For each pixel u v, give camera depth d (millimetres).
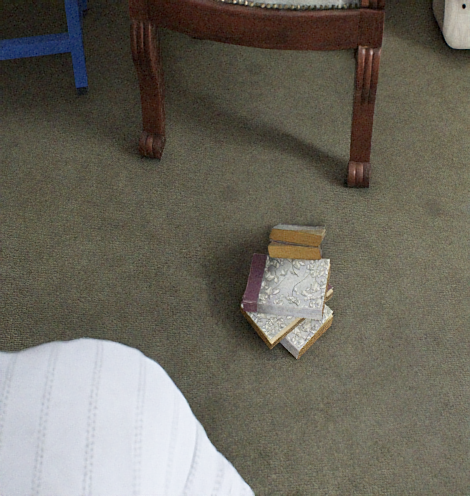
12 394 954
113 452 917
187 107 2214
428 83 2265
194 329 1767
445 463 1568
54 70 2319
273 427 1620
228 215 1970
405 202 1990
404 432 1610
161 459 952
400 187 2021
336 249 1901
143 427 953
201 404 1654
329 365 1707
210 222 1957
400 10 2478
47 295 1828
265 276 1766
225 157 2093
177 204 1994
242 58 2343
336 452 1585
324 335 1753
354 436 1606
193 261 1883
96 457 908
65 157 2100
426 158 2083
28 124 2180
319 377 1689
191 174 2057
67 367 978
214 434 1612
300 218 1961
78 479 890
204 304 1808
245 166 2072
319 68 2311
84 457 906
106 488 891
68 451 908
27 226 1956
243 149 2111
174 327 1771
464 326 1763
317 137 2135
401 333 1754
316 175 2050
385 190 2015
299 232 1757
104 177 2054
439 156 2087
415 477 1551
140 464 926
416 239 1916
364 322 1773
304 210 1977
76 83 2228
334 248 1902
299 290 1730
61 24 2454
